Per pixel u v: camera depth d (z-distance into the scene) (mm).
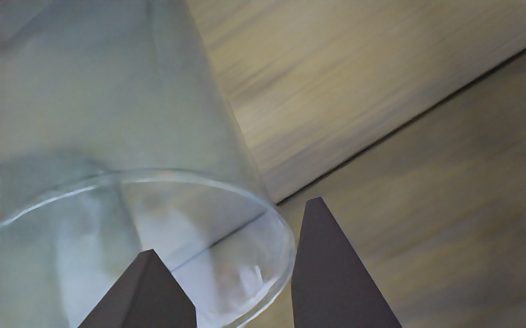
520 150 409
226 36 398
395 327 89
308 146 453
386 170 446
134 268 120
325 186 464
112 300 115
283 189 474
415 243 426
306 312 97
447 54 421
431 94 438
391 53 416
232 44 401
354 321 93
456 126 431
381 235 438
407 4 397
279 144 449
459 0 399
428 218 426
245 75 415
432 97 439
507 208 405
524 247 396
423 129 441
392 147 448
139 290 116
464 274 408
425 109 445
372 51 414
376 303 94
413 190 435
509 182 408
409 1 396
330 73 420
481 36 416
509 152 412
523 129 411
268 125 439
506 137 415
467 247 411
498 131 418
